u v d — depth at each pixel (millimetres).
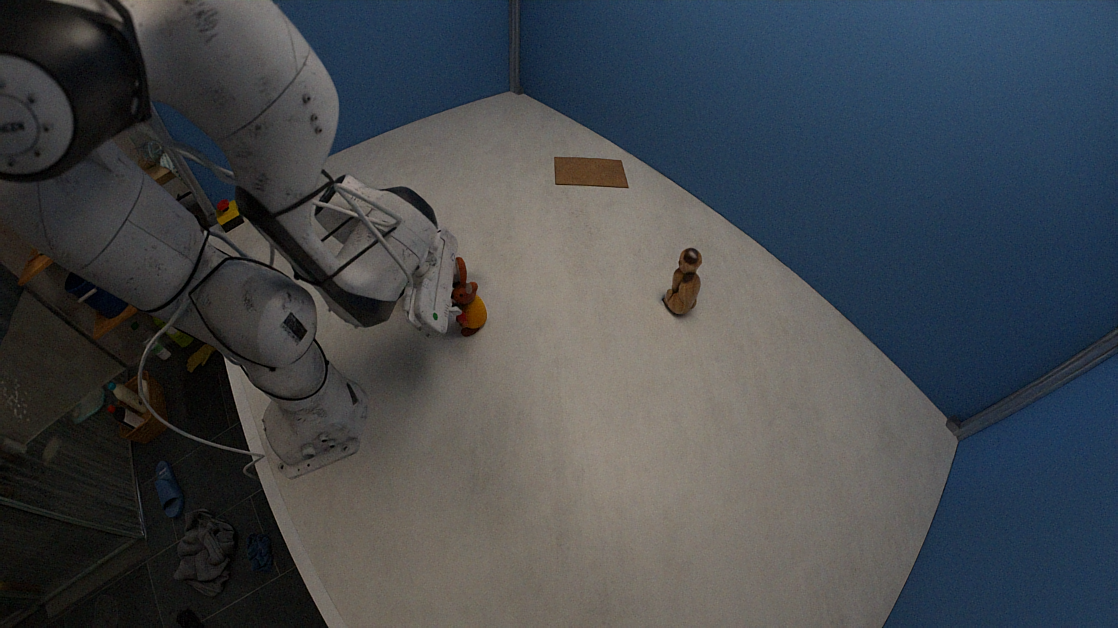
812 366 779
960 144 465
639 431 685
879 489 621
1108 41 189
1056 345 435
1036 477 379
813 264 879
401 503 589
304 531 541
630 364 760
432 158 1124
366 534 553
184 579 903
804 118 700
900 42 455
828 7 517
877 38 484
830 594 516
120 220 196
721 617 507
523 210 994
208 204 910
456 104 1326
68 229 160
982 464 541
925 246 615
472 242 921
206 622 879
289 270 851
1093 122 258
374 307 433
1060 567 242
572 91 1216
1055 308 420
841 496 617
